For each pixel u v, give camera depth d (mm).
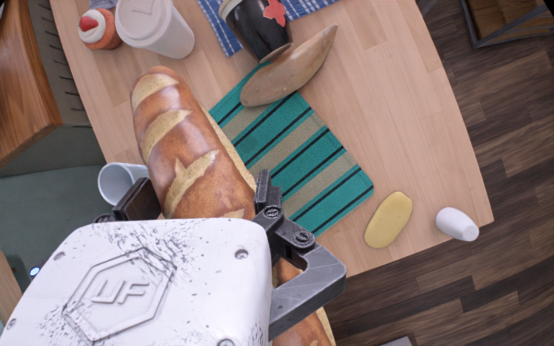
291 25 457
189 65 487
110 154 530
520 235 1293
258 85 422
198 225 120
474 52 1207
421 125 454
